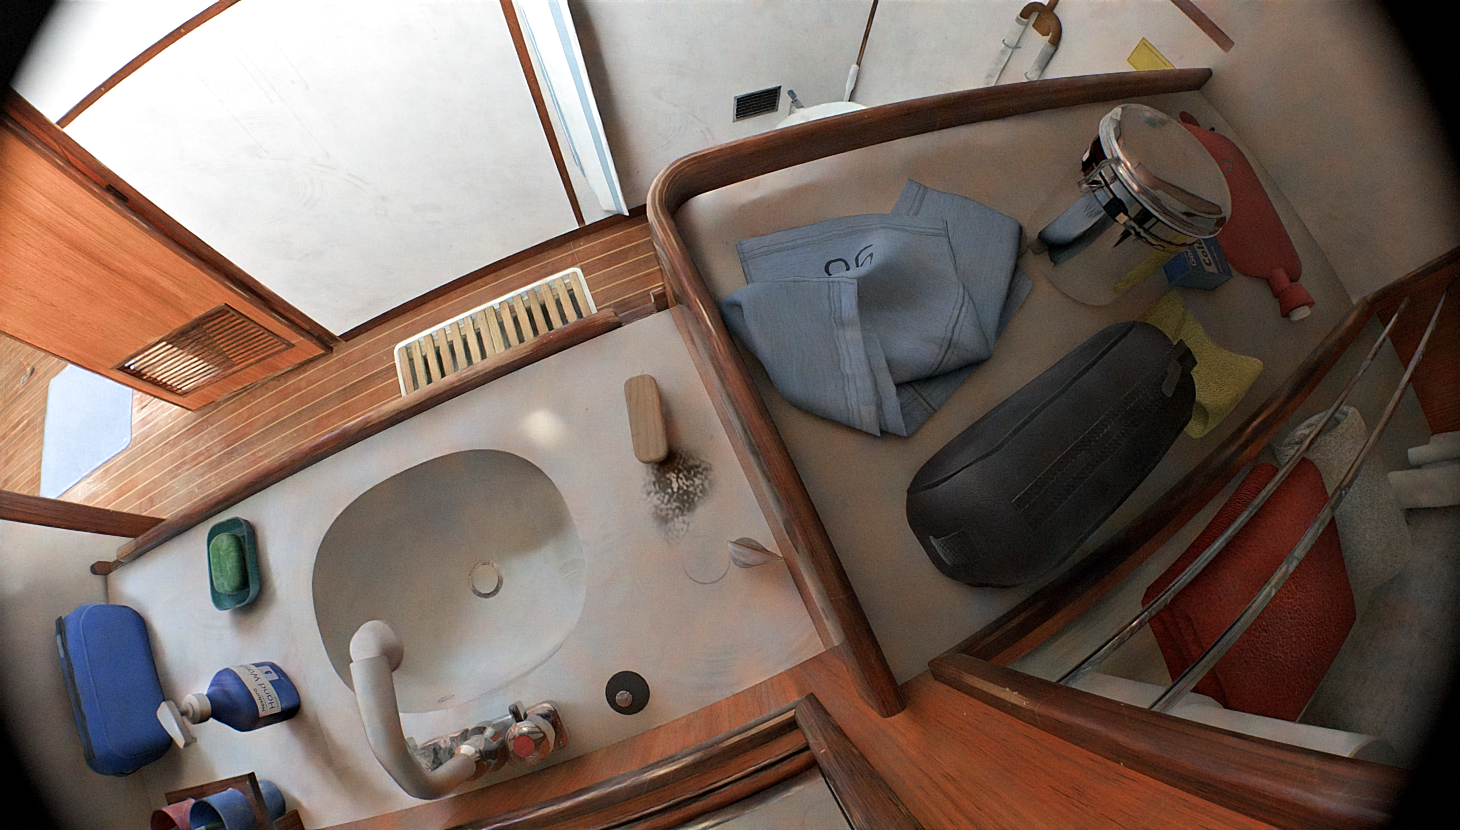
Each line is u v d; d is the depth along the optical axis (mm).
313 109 781
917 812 166
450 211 1235
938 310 362
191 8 473
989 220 399
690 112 1293
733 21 1056
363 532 557
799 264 394
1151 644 289
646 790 298
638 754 387
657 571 498
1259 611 166
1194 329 390
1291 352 398
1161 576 292
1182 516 302
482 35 839
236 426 1373
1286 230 458
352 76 770
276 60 649
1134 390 245
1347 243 414
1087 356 270
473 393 549
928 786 181
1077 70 728
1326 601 223
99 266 711
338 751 422
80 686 308
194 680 427
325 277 1193
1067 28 697
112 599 443
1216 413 331
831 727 262
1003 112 459
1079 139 467
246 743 412
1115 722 136
